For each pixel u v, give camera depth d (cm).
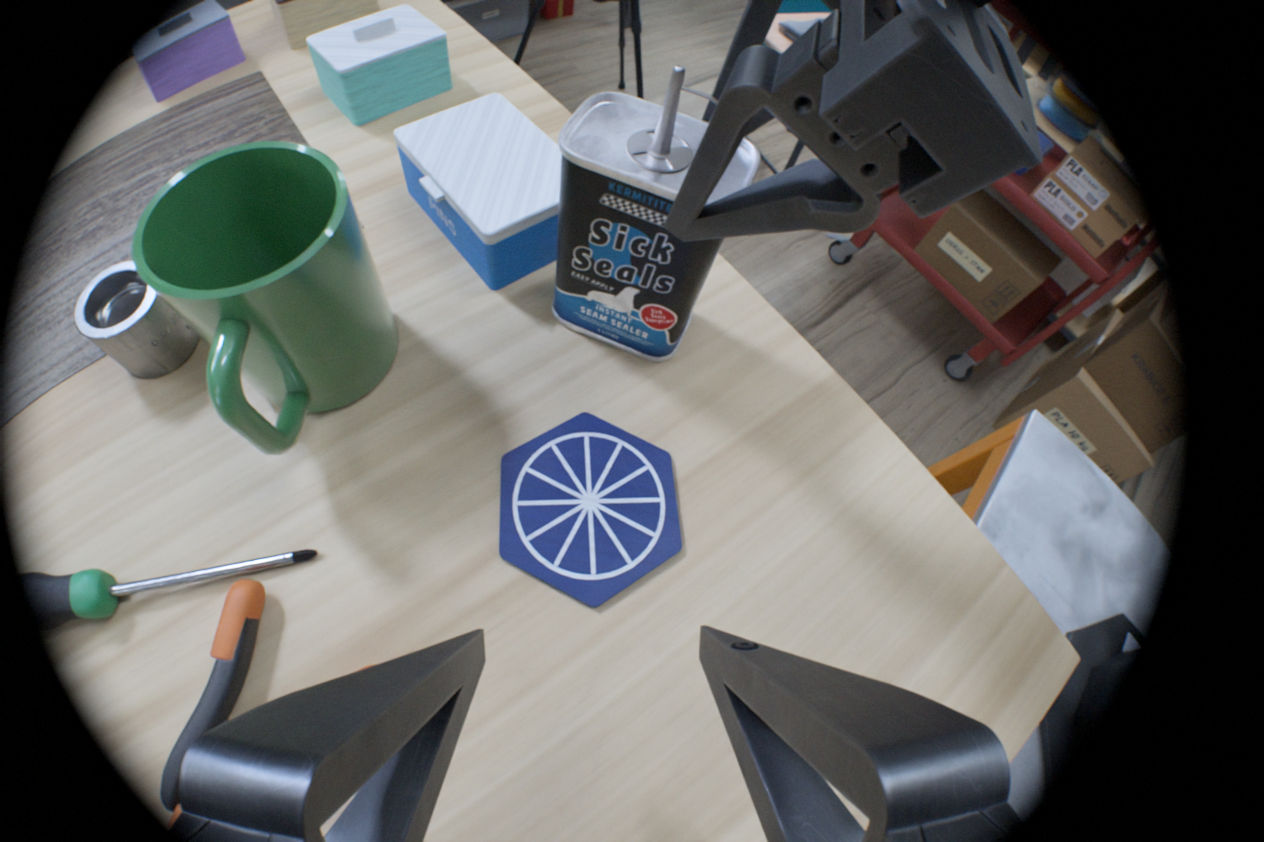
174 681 18.8
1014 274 110.6
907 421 133.7
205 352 25.3
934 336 147.5
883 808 5.6
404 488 23.3
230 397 16.3
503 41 193.0
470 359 26.5
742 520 24.2
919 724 6.6
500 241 25.4
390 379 25.6
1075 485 48.3
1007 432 54.3
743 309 29.6
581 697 20.3
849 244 146.2
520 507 23.0
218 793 5.6
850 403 27.5
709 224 17.2
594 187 19.2
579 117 19.5
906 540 24.4
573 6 203.5
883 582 23.4
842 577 23.4
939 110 8.0
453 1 169.2
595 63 190.9
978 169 8.6
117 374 24.2
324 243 17.1
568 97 179.3
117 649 18.9
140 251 16.3
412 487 23.4
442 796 18.3
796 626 22.3
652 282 22.3
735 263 151.5
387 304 24.2
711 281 30.3
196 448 23.1
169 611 19.9
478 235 25.3
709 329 28.7
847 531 24.4
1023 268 108.1
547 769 19.1
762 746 10.0
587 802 18.7
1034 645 22.6
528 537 22.5
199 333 18.3
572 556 22.3
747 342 28.6
